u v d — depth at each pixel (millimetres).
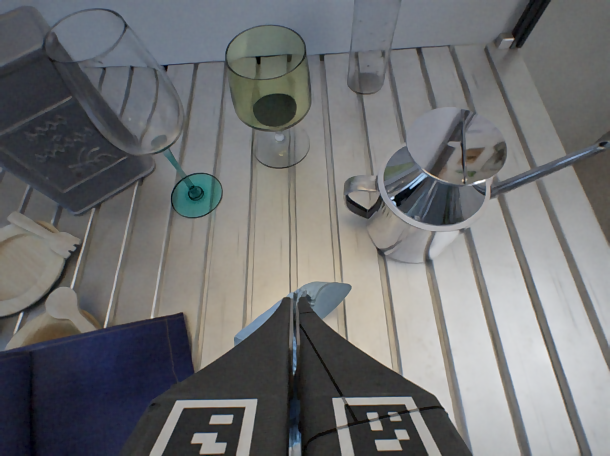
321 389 74
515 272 376
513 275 374
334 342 97
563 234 392
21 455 289
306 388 76
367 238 404
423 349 347
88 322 344
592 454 301
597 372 328
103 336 330
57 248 404
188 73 549
